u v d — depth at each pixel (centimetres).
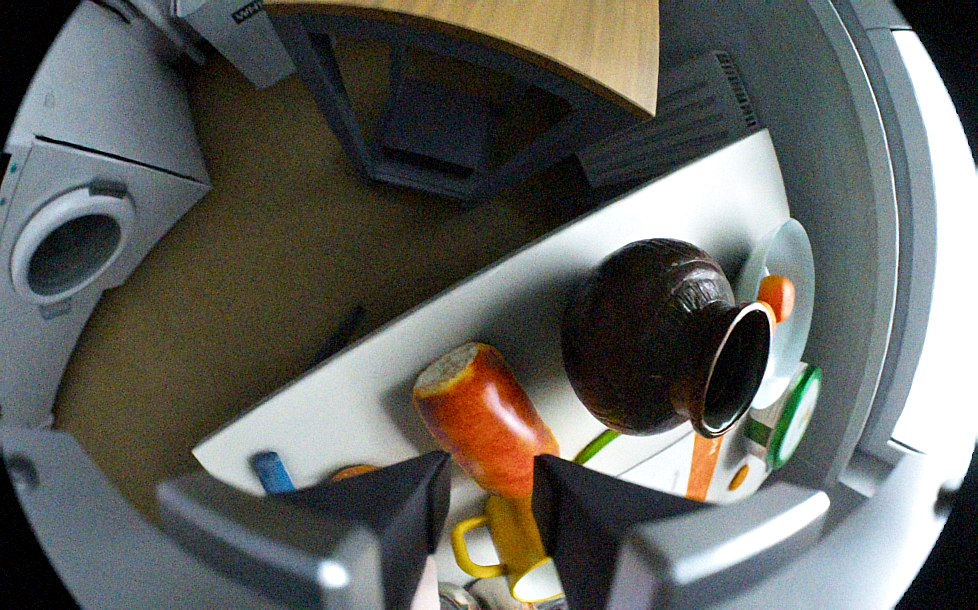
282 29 14.5
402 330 20.3
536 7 15.9
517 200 95.6
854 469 33.9
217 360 78.3
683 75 38.3
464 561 17.3
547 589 18.5
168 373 72.2
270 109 69.4
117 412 63.1
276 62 58.2
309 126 74.6
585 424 25.8
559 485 6.3
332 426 20.1
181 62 46.9
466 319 21.3
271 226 77.5
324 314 86.6
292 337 84.9
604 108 21.8
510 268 21.4
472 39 16.6
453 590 23.3
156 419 71.5
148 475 70.5
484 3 15.0
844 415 36.2
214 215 70.8
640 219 23.6
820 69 17.3
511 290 21.7
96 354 56.9
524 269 21.7
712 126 40.1
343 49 71.2
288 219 78.7
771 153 28.4
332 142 77.8
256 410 18.4
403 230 88.6
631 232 23.5
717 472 36.7
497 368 18.3
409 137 61.4
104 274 44.5
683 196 24.5
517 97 63.4
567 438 25.6
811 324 43.5
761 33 23.0
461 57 19.3
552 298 22.7
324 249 83.4
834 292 35.2
